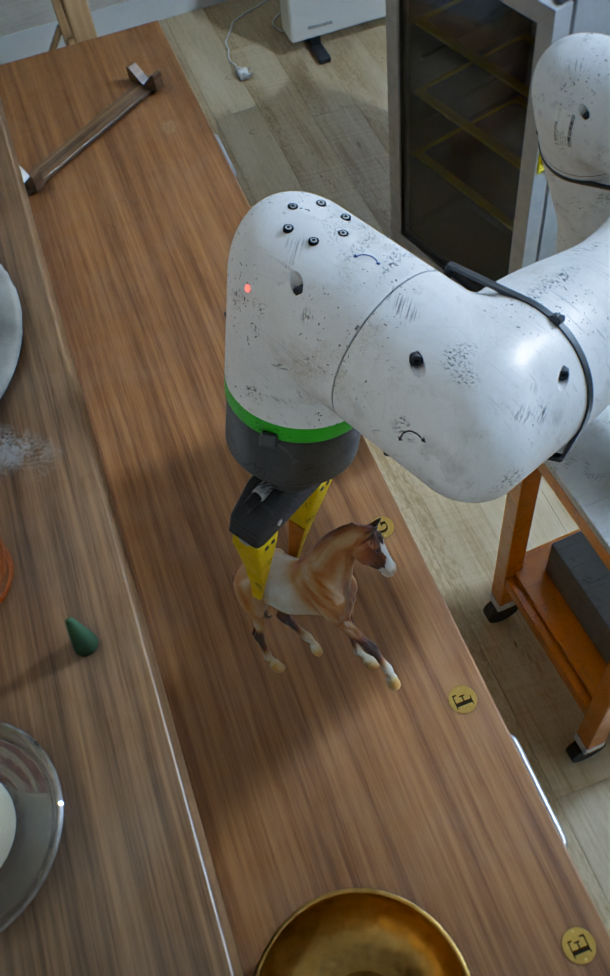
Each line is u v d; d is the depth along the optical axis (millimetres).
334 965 831
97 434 1221
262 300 544
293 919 802
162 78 1659
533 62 1678
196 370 1266
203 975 409
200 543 1113
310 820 923
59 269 1405
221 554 1102
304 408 596
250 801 939
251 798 941
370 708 981
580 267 554
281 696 997
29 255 683
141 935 420
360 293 516
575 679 1582
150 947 417
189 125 1574
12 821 444
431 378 491
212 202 1458
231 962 412
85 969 415
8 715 485
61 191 1508
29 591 525
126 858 439
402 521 1103
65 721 480
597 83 796
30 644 506
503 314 509
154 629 1056
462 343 492
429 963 818
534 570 1689
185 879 432
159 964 413
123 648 500
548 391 495
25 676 496
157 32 1744
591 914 853
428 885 880
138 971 412
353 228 545
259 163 2754
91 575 527
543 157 905
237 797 942
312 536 1104
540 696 1781
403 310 506
